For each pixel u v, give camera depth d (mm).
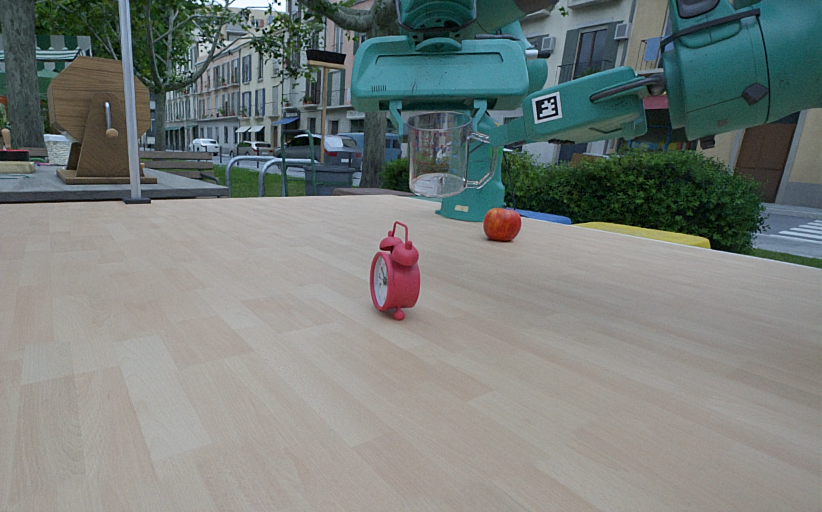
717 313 455
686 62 310
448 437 235
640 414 263
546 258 677
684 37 311
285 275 522
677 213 3052
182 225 812
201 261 568
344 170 3062
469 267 599
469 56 489
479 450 225
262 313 400
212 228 795
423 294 475
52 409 242
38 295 418
